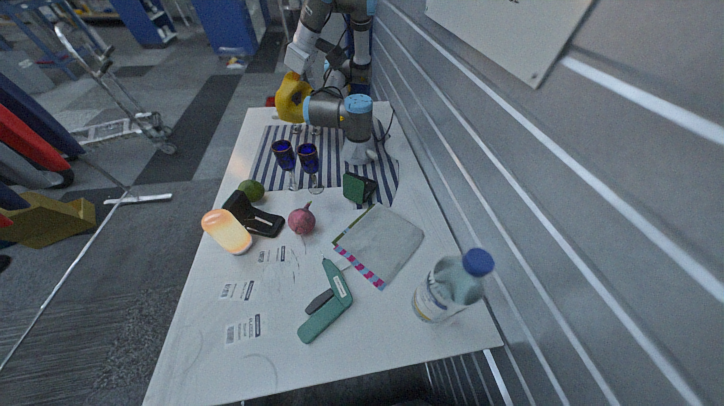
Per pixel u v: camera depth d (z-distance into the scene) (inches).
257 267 20.41
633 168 8.64
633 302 9.11
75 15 123.77
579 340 11.65
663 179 7.88
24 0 102.20
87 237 60.45
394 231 22.78
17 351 43.93
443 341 17.06
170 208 67.57
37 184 39.89
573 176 10.87
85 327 46.90
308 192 26.56
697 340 7.52
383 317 18.02
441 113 23.06
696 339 7.54
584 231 10.66
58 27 54.70
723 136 6.62
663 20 7.47
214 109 105.99
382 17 40.59
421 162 29.92
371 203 25.59
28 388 40.48
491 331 17.60
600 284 10.36
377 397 41.11
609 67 9.15
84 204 63.55
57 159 42.64
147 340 45.74
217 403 14.44
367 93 62.49
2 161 35.45
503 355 17.60
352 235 22.16
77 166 78.14
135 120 71.09
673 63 7.36
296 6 34.93
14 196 36.38
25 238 54.78
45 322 47.27
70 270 48.88
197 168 79.31
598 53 9.33
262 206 24.99
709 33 6.61
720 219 6.79
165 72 131.73
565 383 12.54
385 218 23.81
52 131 42.49
